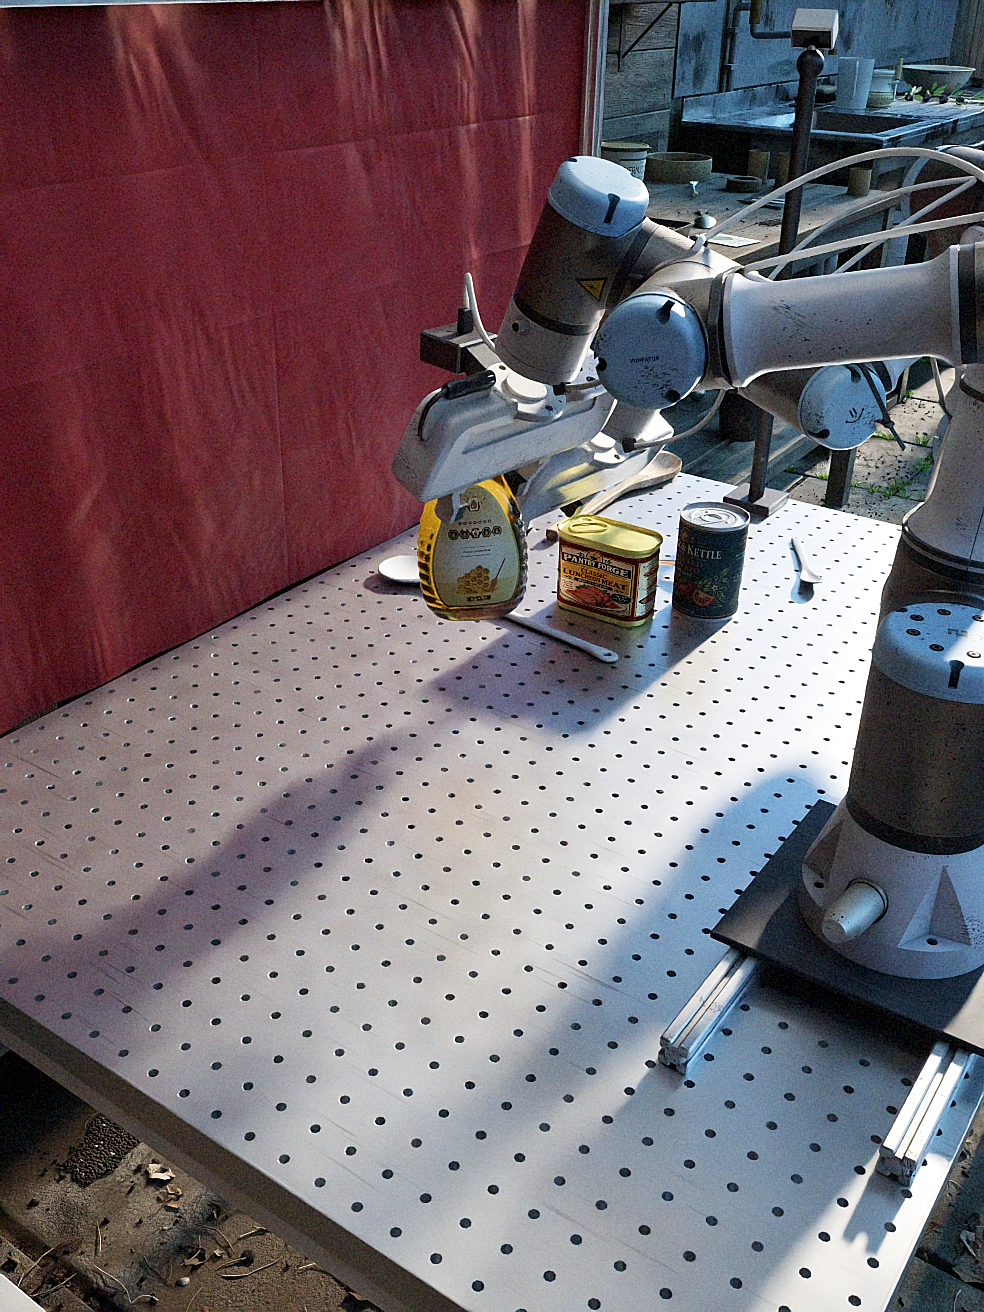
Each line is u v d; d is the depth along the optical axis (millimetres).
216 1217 1458
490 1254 633
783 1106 719
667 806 972
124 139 975
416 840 930
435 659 1170
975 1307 1375
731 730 1070
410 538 1412
